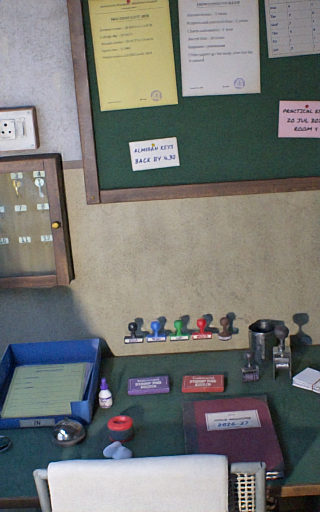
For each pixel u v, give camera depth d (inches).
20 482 66.59
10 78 80.69
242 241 85.94
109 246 86.37
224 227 85.46
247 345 89.92
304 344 89.77
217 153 82.26
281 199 84.36
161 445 70.98
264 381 81.53
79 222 85.54
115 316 89.02
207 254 86.48
